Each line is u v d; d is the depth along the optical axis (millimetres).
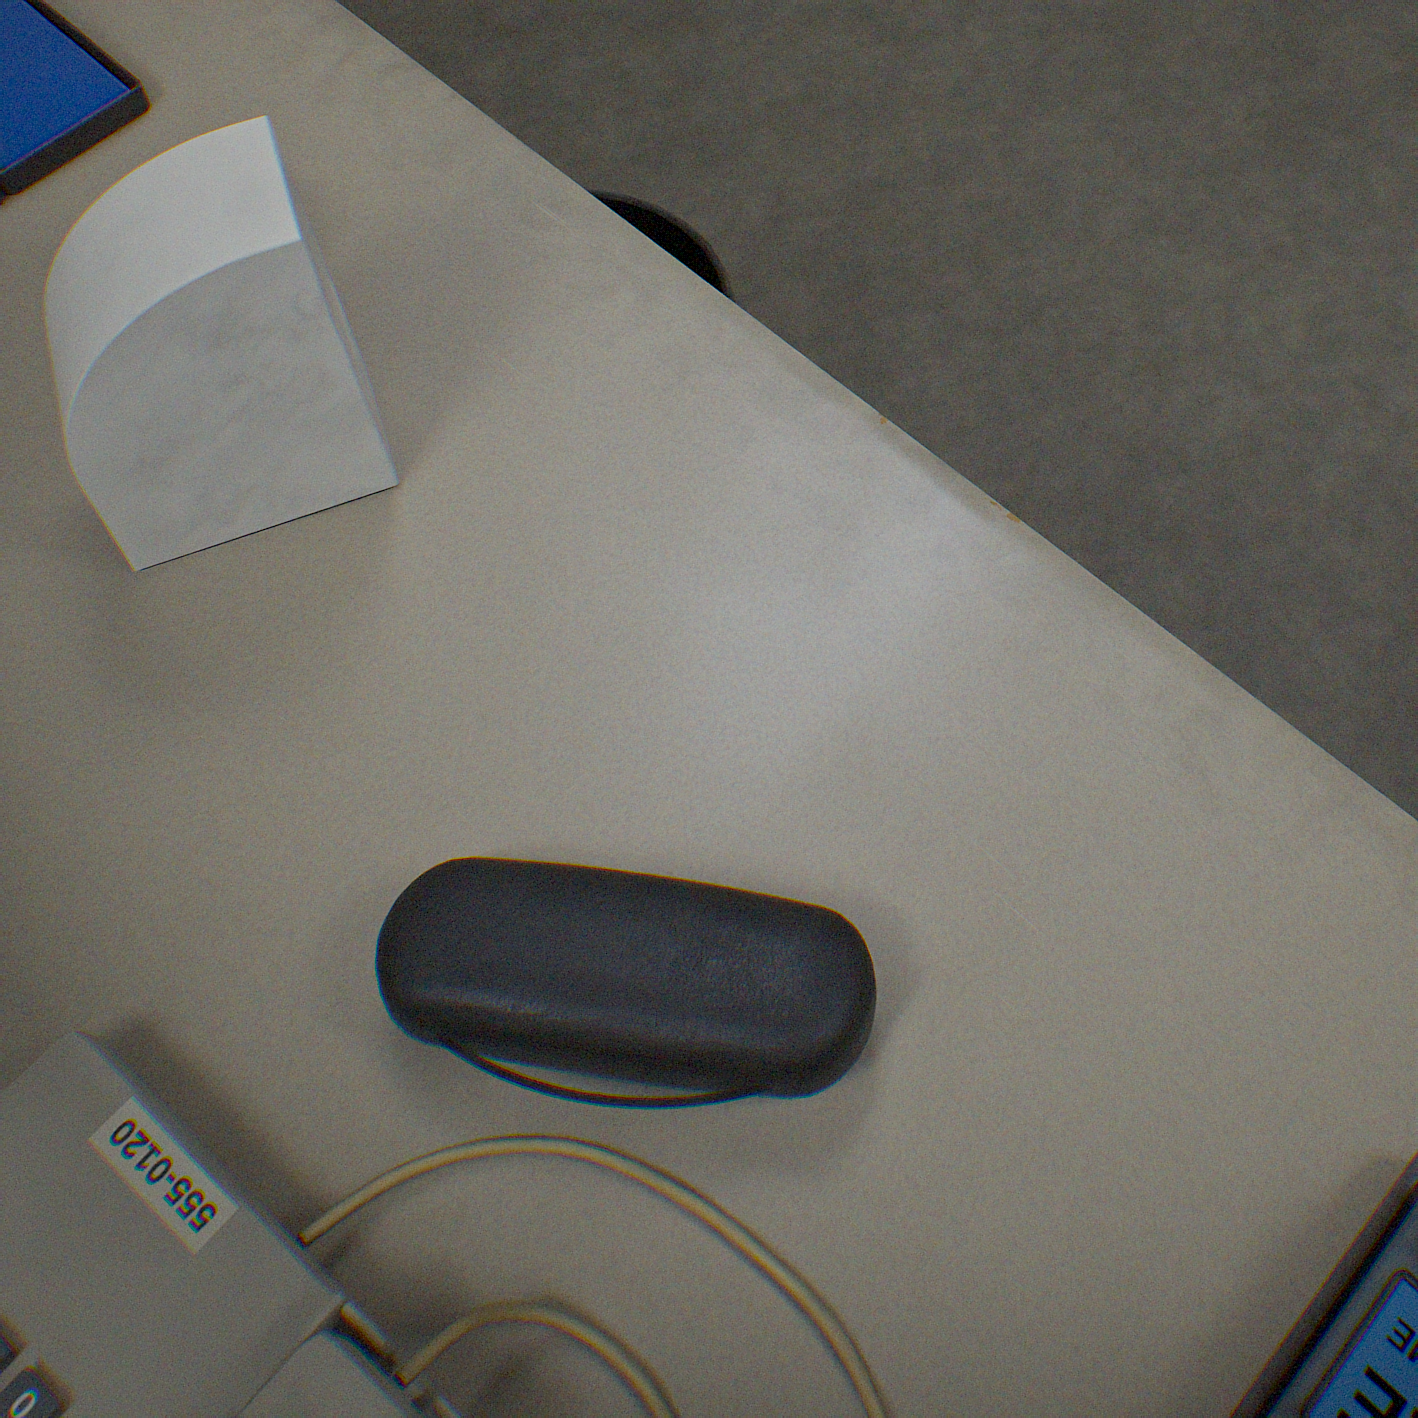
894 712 719
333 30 929
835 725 716
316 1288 574
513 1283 603
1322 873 684
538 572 753
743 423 796
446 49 2202
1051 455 1882
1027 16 2242
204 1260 577
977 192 2082
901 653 734
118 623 739
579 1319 592
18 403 799
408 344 818
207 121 893
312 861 683
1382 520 1841
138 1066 641
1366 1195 620
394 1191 619
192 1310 569
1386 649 1760
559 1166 624
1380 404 1921
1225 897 678
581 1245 610
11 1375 558
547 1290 602
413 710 718
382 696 721
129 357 666
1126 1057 646
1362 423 1907
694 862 684
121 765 704
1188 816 696
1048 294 2000
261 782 701
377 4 2245
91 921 670
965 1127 632
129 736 711
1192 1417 583
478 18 2233
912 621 742
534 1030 613
